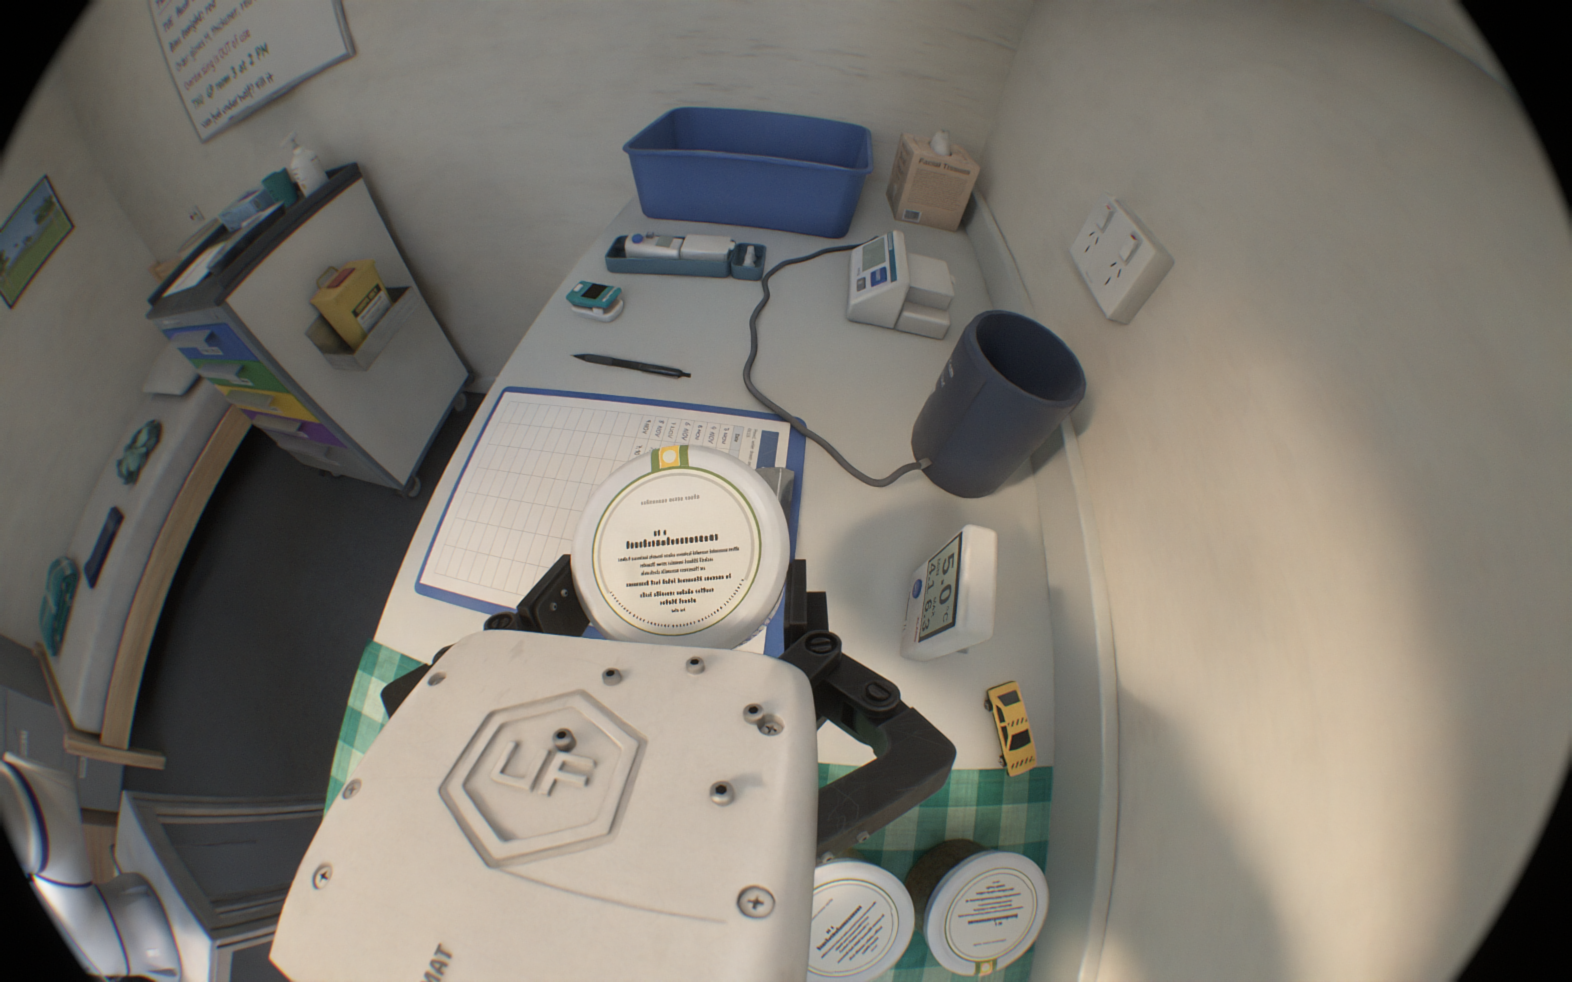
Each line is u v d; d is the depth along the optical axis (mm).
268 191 533
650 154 483
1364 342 96
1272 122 117
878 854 243
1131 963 130
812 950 164
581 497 356
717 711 82
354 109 547
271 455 1283
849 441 411
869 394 442
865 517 373
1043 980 170
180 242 708
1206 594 196
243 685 832
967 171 553
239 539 1079
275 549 1095
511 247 952
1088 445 348
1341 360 111
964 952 162
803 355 462
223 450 998
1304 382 136
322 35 355
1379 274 79
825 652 118
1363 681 82
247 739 749
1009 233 536
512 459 368
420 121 617
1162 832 166
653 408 406
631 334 461
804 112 638
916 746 93
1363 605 92
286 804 486
